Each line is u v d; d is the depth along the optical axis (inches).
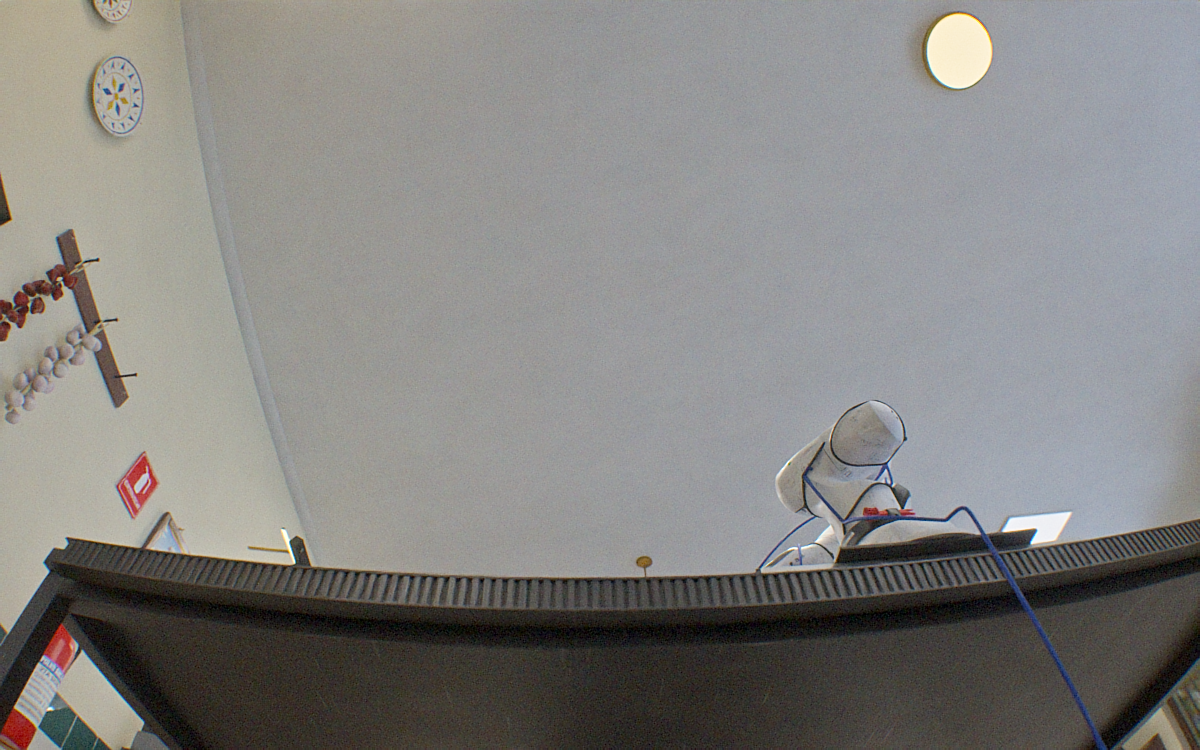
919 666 28.60
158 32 76.48
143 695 28.64
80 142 63.98
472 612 23.66
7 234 53.09
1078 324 115.38
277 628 23.60
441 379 119.00
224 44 85.34
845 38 88.24
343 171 97.73
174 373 89.85
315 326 112.43
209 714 31.00
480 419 123.98
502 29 87.40
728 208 102.91
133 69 71.03
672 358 117.66
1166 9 80.43
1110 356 119.84
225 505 104.89
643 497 135.55
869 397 123.43
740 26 87.67
